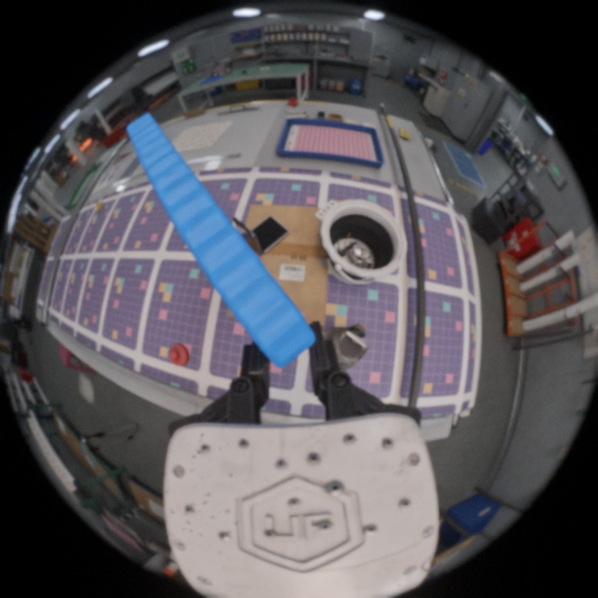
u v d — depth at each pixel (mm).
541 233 1031
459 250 710
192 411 592
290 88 2463
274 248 704
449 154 2055
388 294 670
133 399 1392
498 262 1585
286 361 106
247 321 98
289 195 759
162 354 633
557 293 847
